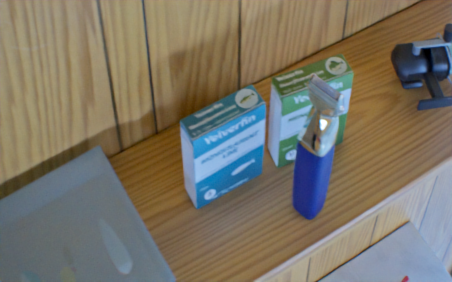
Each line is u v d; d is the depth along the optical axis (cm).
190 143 74.0
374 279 146.4
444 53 88.2
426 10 100.8
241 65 89.0
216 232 80.0
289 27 89.5
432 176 85.8
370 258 149.3
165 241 79.2
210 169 77.9
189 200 82.3
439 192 155.4
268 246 79.0
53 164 81.1
